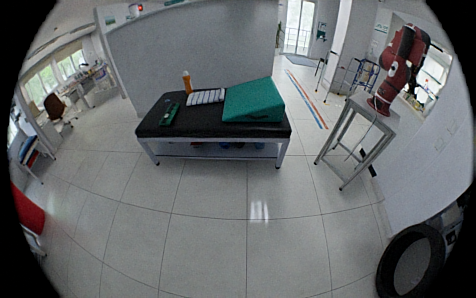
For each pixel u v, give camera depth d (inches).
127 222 33.75
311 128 63.32
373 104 25.79
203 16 37.37
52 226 21.14
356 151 53.31
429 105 17.86
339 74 81.25
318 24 130.73
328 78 90.39
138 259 26.75
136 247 29.05
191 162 50.67
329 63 85.32
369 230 30.46
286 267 27.79
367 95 31.47
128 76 52.32
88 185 40.42
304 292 22.44
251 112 34.49
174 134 36.35
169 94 50.22
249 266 28.56
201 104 43.66
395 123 22.68
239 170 48.45
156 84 57.65
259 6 34.75
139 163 49.89
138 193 41.16
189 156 46.73
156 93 61.37
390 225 27.07
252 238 33.63
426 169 17.18
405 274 14.29
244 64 52.40
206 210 38.95
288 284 24.59
